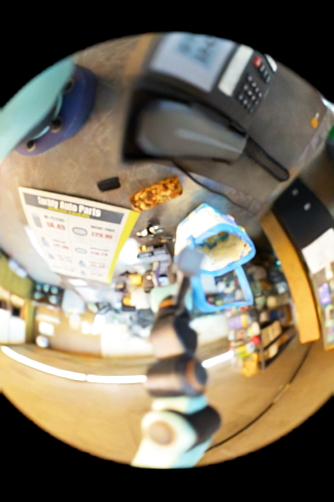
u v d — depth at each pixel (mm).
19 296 2280
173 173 231
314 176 951
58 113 63
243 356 1478
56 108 53
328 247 686
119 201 274
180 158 121
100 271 569
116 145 73
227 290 2259
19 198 179
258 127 132
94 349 3533
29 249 1843
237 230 231
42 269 2674
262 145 162
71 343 3256
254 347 1441
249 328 1692
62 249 386
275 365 1316
